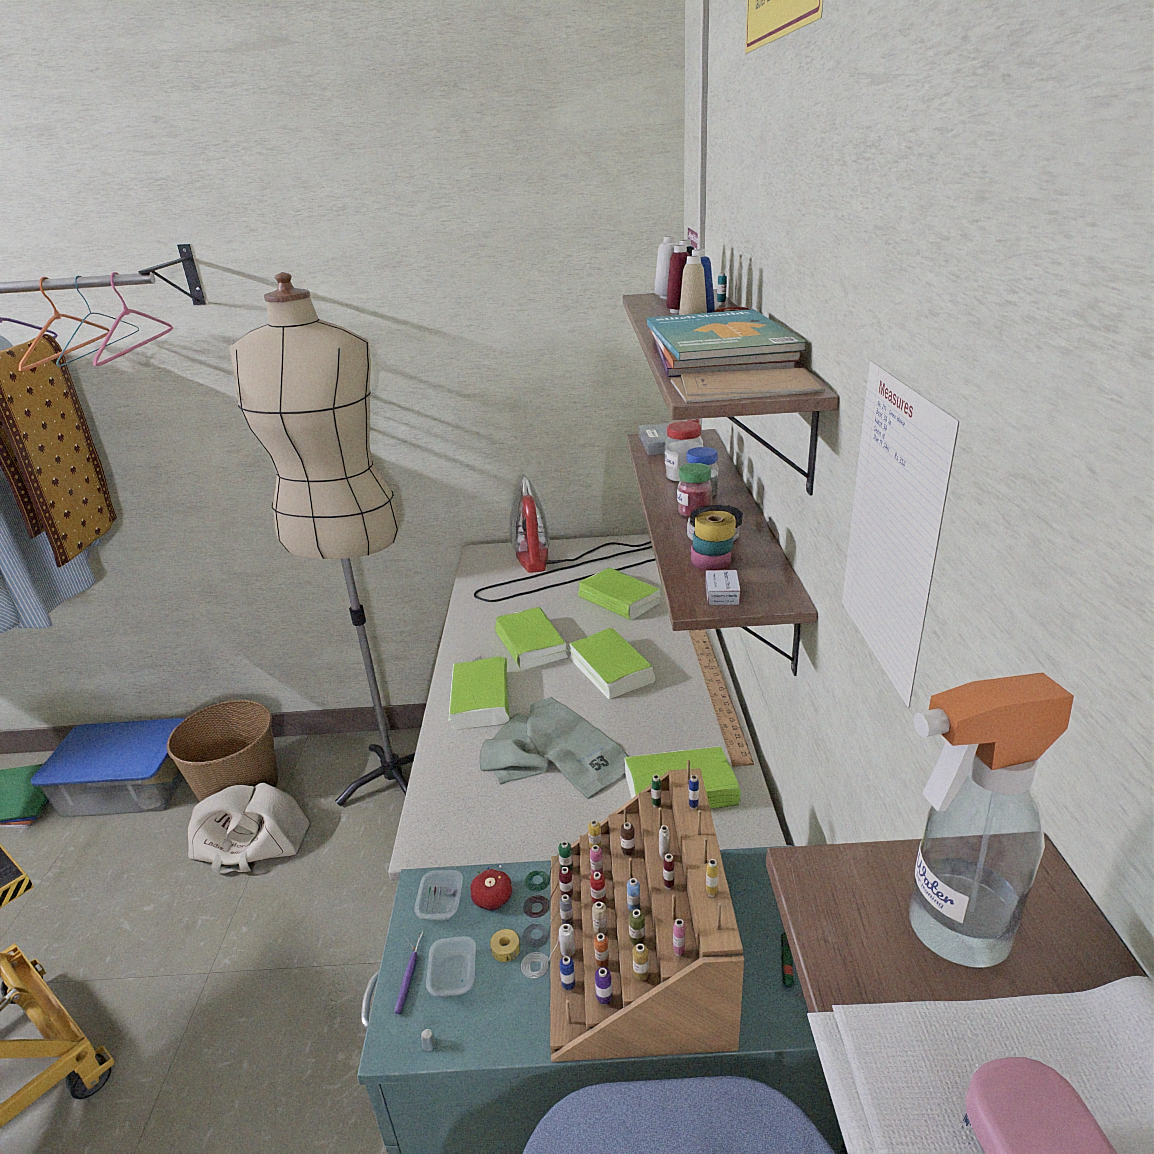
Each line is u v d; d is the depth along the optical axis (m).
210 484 2.362
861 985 0.477
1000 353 0.591
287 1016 1.884
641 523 2.459
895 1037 0.441
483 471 2.365
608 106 1.929
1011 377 0.579
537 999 1.054
